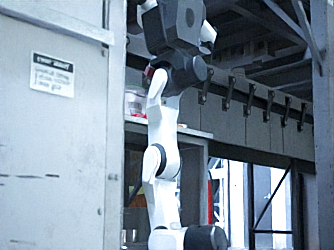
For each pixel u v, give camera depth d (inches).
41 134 42.47
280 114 268.62
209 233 88.32
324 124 165.64
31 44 42.65
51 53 44.00
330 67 168.22
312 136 283.42
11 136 40.49
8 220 39.64
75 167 44.63
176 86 98.74
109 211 46.92
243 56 273.50
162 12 99.75
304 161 337.50
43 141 42.54
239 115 234.57
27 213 40.86
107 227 46.58
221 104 225.31
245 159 288.76
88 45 47.04
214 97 222.08
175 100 103.85
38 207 41.62
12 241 39.67
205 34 115.69
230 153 278.93
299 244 262.38
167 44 99.16
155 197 97.63
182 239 91.49
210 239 87.73
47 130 42.93
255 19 224.40
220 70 227.21
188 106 208.67
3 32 40.92
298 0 160.76
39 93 42.73
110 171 47.46
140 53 191.29
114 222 47.23
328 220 161.17
